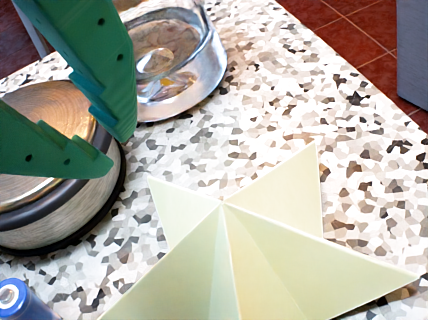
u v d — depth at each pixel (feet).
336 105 0.830
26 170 0.338
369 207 0.692
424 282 0.601
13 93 0.852
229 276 0.533
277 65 0.928
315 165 0.715
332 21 5.763
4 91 1.092
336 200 0.712
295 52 0.940
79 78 0.376
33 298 0.614
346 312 0.603
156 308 0.598
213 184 0.783
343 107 0.823
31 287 0.734
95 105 0.397
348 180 0.729
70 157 0.362
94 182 0.757
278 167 0.641
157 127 0.894
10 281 0.614
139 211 0.782
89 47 0.330
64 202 0.697
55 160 0.352
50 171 0.354
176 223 0.672
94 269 0.731
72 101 0.790
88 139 0.734
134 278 0.706
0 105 0.310
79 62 0.337
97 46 0.334
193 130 0.868
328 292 0.580
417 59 4.191
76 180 0.703
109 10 0.327
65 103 0.789
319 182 0.709
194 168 0.813
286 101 0.862
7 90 1.092
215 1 1.119
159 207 0.728
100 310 0.684
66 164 0.364
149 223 0.763
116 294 0.695
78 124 0.751
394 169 0.722
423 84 4.326
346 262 0.562
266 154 0.797
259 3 1.074
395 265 0.626
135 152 0.867
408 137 0.752
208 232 0.554
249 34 1.009
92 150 0.388
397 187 0.701
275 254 0.563
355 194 0.711
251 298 0.536
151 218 0.768
